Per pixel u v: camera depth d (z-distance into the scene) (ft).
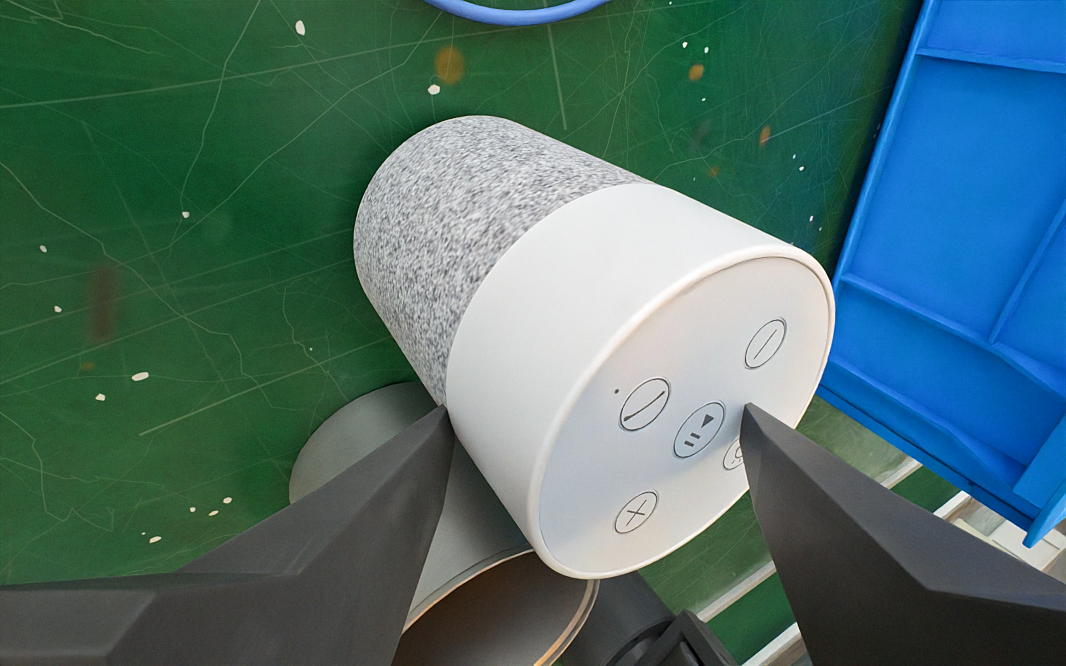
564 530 0.346
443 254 0.404
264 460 0.657
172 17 0.428
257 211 0.524
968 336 0.928
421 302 0.415
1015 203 0.842
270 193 0.523
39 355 0.489
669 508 0.407
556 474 0.314
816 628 0.302
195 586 0.185
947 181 0.908
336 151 0.536
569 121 0.654
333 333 0.626
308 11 0.471
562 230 0.349
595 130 0.679
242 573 0.238
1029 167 0.817
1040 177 0.810
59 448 0.533
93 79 0.422
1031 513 0.953
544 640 0.672
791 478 0.316
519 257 0.351
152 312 0.518
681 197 0.382
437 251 0.410
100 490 0.573
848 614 0.270
